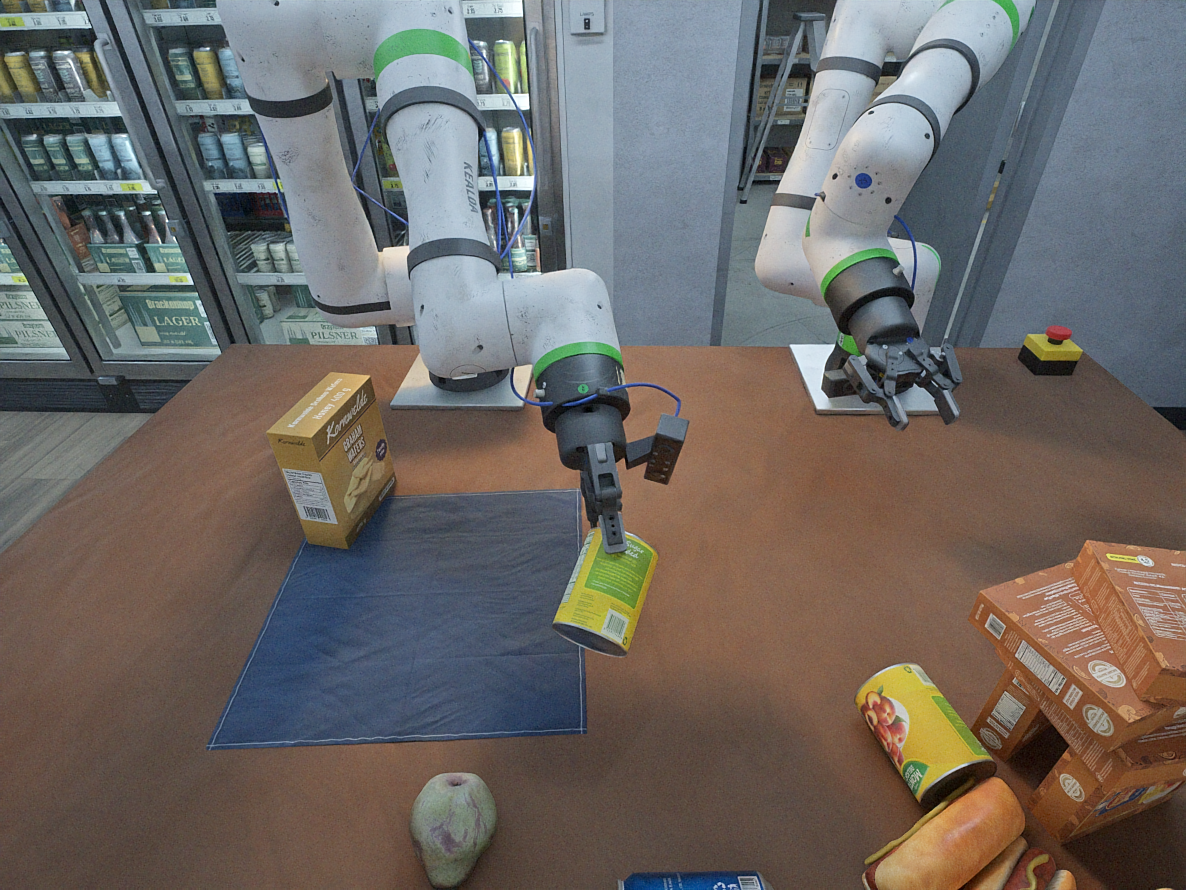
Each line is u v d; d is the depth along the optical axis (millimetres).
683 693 693
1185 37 1726
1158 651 447
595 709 680
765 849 567
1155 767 460
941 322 2404
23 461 2437
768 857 562
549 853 569
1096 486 952
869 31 1046
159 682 720
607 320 733
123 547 897
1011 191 2033
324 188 933
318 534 875
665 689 697
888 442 1054
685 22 1775
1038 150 1904
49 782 631
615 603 591
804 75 5180
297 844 580
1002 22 885
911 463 1007
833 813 590
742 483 978
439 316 725
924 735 576
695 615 777
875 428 1087
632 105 1901
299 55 800
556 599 801
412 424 1131
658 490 969
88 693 711
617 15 1775
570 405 676
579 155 1991
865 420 1107
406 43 766
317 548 885
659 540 883
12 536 2098
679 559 853
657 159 1984
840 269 849
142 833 591
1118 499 928
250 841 583
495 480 998
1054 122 1859
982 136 2109
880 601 788
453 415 1152
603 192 2050
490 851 571
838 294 849
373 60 804
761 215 4712
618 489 606
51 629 784
